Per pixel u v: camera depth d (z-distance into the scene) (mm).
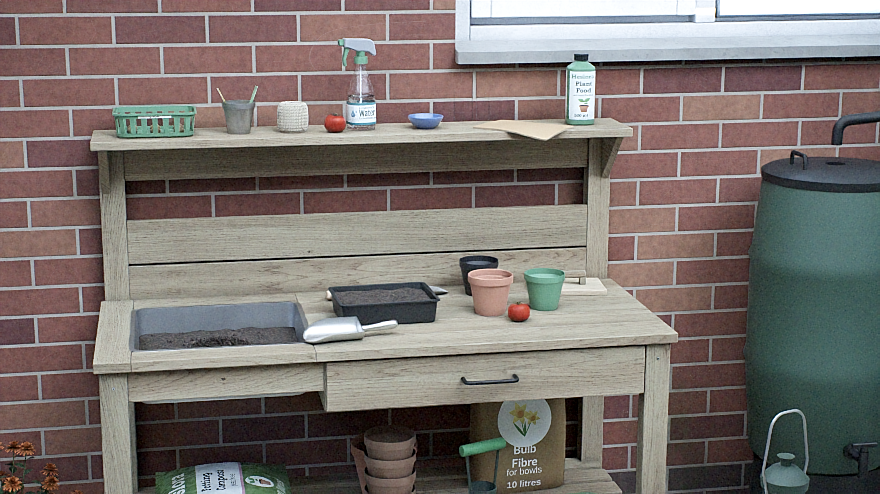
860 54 3948
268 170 3691
